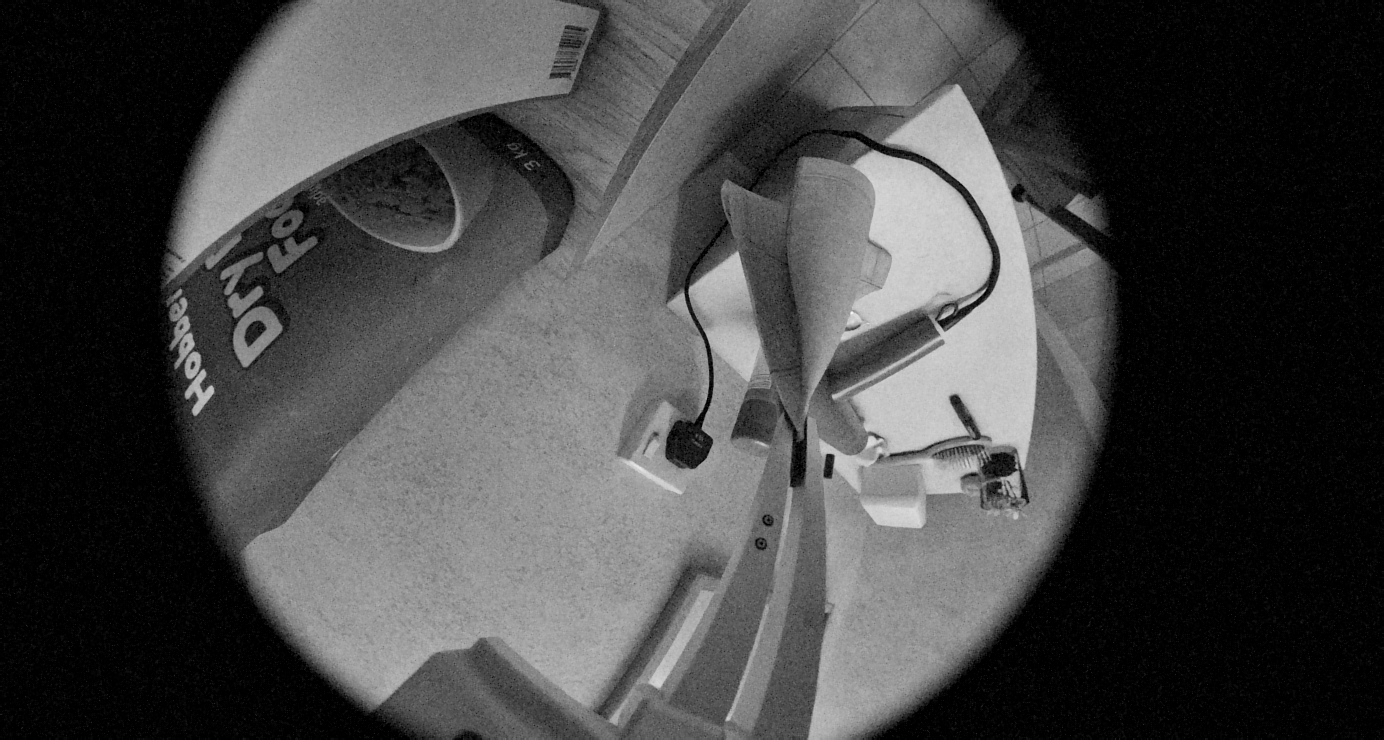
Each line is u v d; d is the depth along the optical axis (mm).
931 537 307
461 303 158
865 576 368
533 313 289
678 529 267
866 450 356
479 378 235
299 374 66
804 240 121
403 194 115
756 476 353
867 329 232
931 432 253
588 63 119
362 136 55
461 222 134
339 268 86
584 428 268
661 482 252
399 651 81
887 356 200
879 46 342
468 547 166
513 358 260
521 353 266
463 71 69
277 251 65
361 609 85
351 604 83
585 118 151
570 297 320
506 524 192
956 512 293
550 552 198
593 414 279
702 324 375
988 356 149
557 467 239
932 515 340
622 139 152
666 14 83
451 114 82
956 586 183
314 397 72
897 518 316
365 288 94
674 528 265
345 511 121
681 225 492
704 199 584
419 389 201
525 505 208
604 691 135
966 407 194
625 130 146
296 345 66
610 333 328
